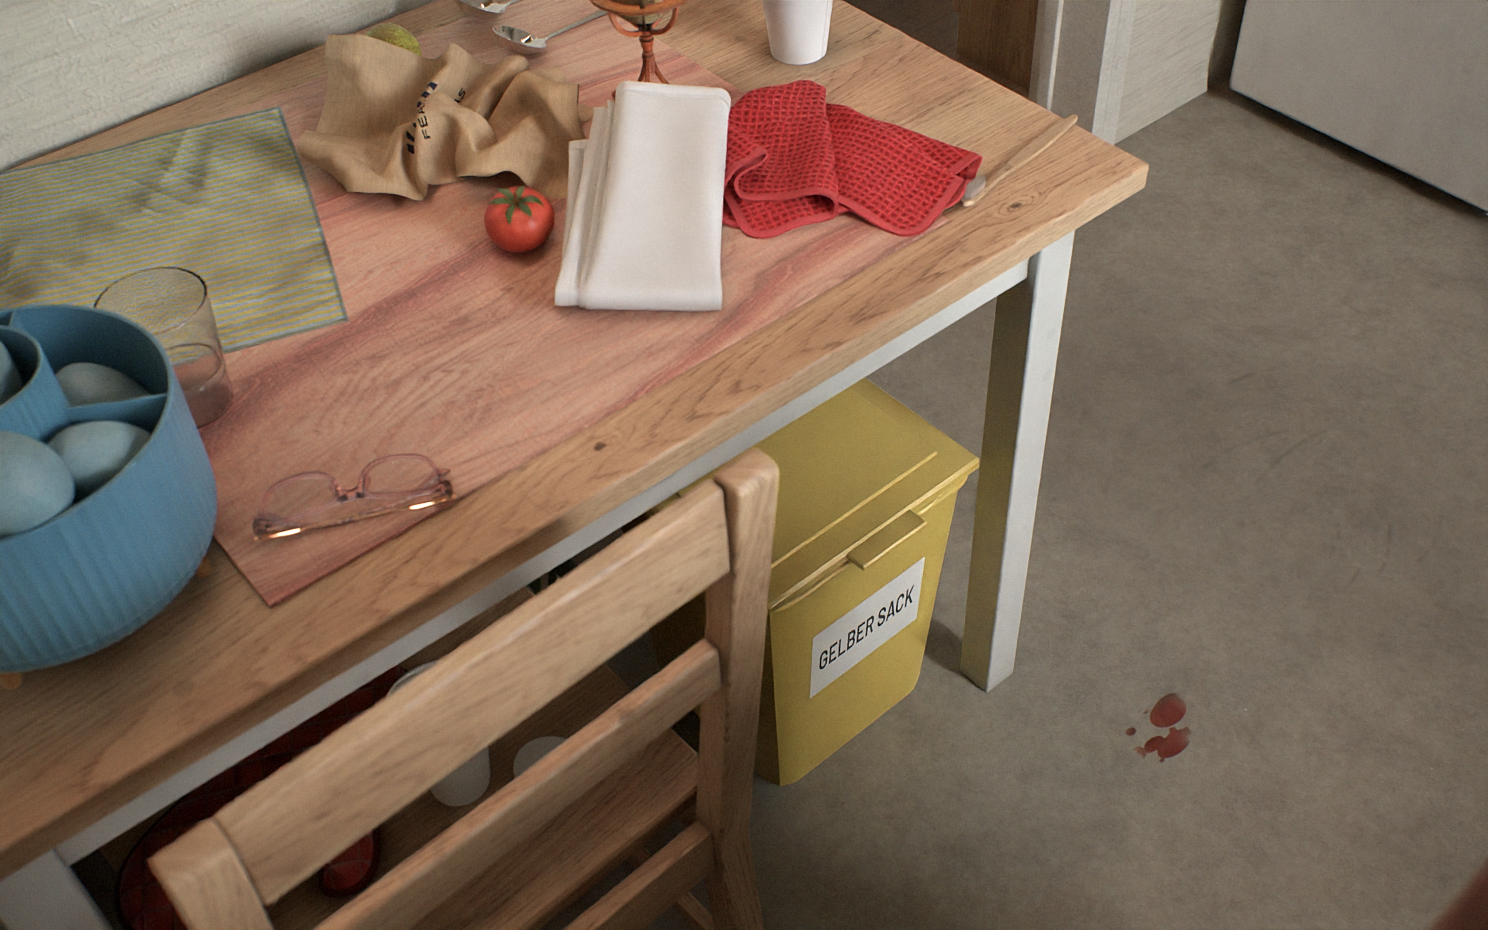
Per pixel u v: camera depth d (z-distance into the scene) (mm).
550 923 1643
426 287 1228
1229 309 2339
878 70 1450
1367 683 1833
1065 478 2094
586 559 2016
